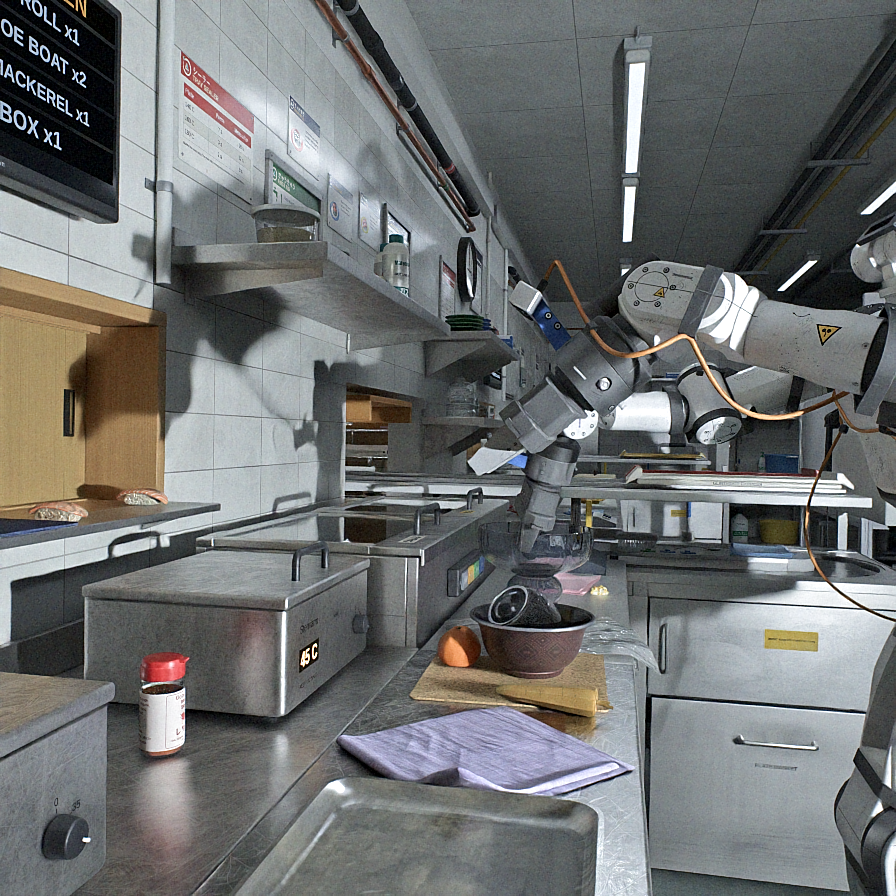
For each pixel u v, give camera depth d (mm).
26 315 1126
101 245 1130
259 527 1435
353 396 2387
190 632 885
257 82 1602
